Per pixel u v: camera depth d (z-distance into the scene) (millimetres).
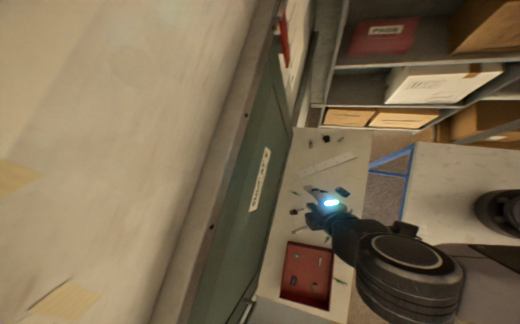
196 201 204
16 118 77
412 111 1220
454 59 730
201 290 223
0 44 70
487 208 529
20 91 77
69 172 99
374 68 1175
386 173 1310
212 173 209
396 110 1247
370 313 1277
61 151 94
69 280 109
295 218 700
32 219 89
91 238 116
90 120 103
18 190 83
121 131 121
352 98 1205
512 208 483
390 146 1538
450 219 578
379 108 1318
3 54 71
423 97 1021
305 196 713
